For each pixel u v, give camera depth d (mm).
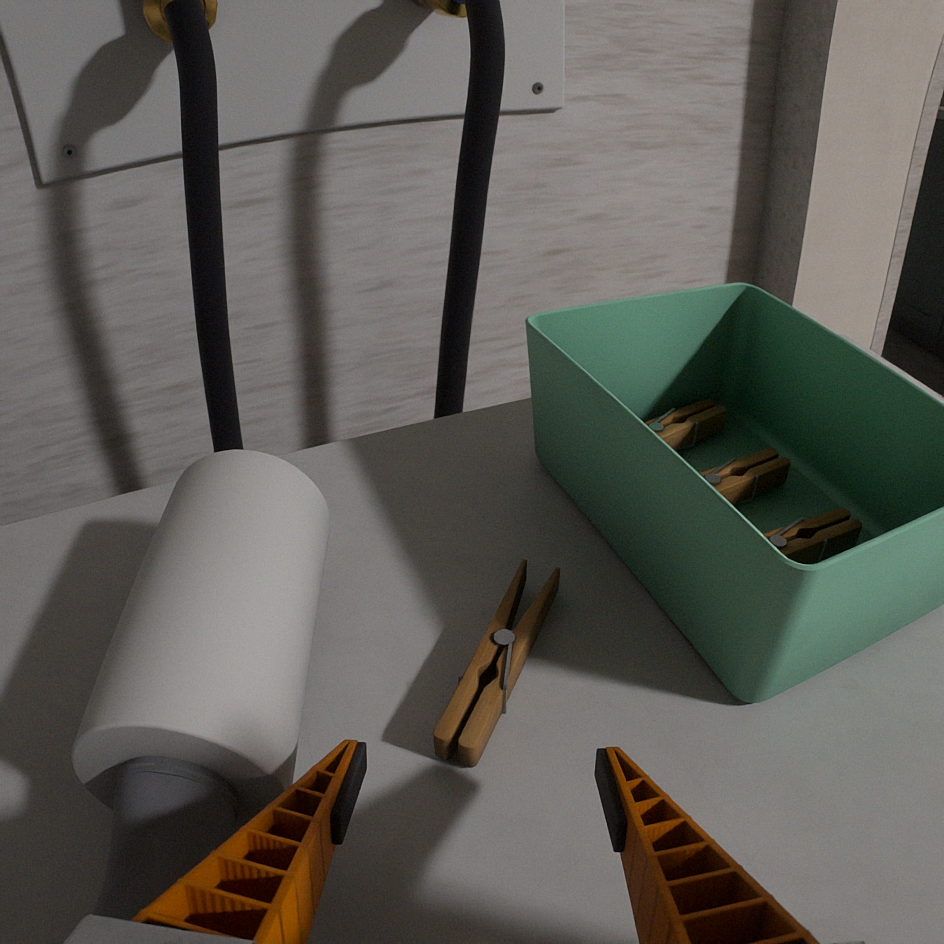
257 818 121
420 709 205
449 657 220
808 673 198
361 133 413
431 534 266
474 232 373
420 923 154
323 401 506
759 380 306
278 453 515
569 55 427
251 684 159
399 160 431
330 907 157
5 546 263
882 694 198
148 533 269
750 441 305
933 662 206
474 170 352
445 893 160
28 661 216
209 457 218
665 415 298
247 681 158
